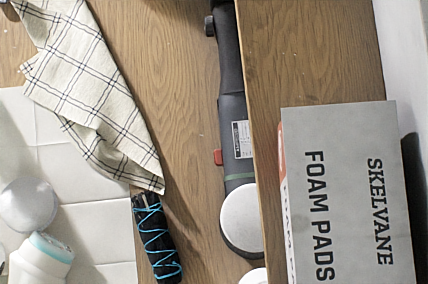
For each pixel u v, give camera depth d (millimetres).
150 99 1205
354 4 878
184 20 1226
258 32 873
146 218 1139
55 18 1225
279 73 865
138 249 1167
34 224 1125
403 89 789
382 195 747
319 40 871
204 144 1193
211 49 1218
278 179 845
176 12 1229
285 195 775
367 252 738
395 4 785
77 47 1212
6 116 1201
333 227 741
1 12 1229
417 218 788
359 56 868
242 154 1126
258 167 847
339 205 745
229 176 1127
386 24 829
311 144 755
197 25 1225
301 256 737
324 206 745
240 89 1140
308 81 863
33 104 1204
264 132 854
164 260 1131
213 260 1164
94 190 1181
